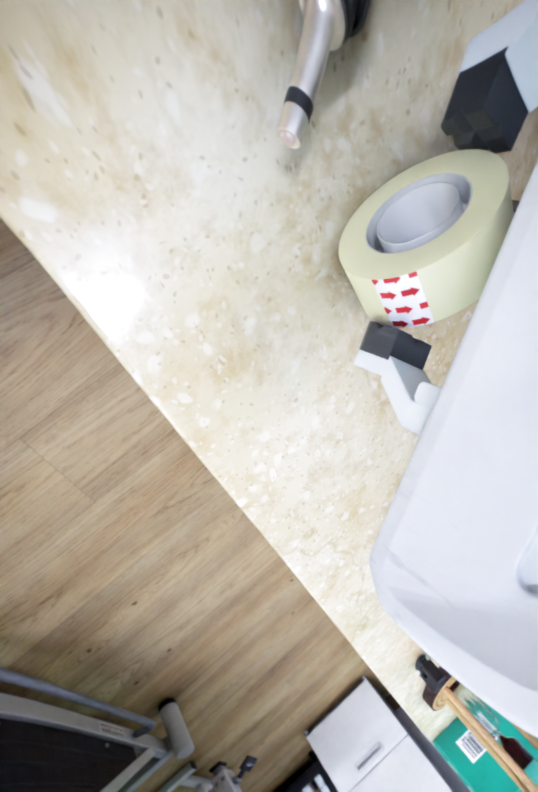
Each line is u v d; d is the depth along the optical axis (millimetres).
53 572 960
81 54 101
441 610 104
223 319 146
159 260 126
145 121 109
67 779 931
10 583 914
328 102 130
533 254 95
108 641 1154
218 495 1114
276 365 167
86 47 101
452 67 148
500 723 649
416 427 125
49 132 102
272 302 153
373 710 2133
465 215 123
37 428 794
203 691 1519
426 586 108
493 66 118
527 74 120
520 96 124
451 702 508
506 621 92
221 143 120
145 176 114
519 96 124
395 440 233
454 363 109
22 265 667
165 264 128
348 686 2232
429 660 424
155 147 113
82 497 912
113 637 1157
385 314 142
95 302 122
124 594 1105
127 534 1020
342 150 140
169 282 131
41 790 869
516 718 85
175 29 107
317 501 221
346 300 170
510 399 97
